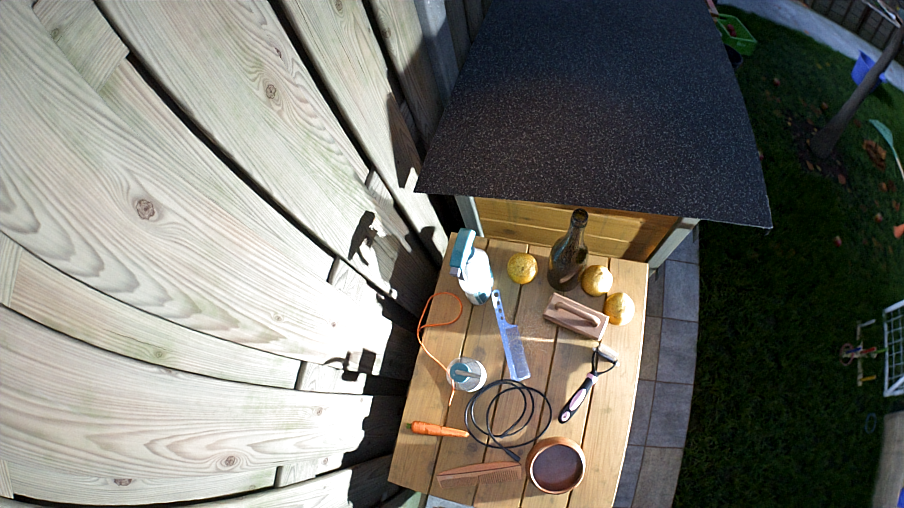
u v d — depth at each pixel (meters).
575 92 0.794
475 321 0.809
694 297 1.535
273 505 0.391
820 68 2.209
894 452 0.764
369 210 0.653
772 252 1.539
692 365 1.403
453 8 0.850
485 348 0.780
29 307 0.095
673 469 1.214
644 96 0.749
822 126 1.904
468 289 0.753
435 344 0.795
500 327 0.797
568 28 0.921
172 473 0.220
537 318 0.798
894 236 1.448
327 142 0.488
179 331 0.287
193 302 0.283
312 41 0.396
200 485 0.281
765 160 1.819
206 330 0.302
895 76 2.219
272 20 0.344
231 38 0.267
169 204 0.243
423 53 0.743
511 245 0.880
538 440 0.682
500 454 0.677
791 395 1.206
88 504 0.098
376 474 0.803
